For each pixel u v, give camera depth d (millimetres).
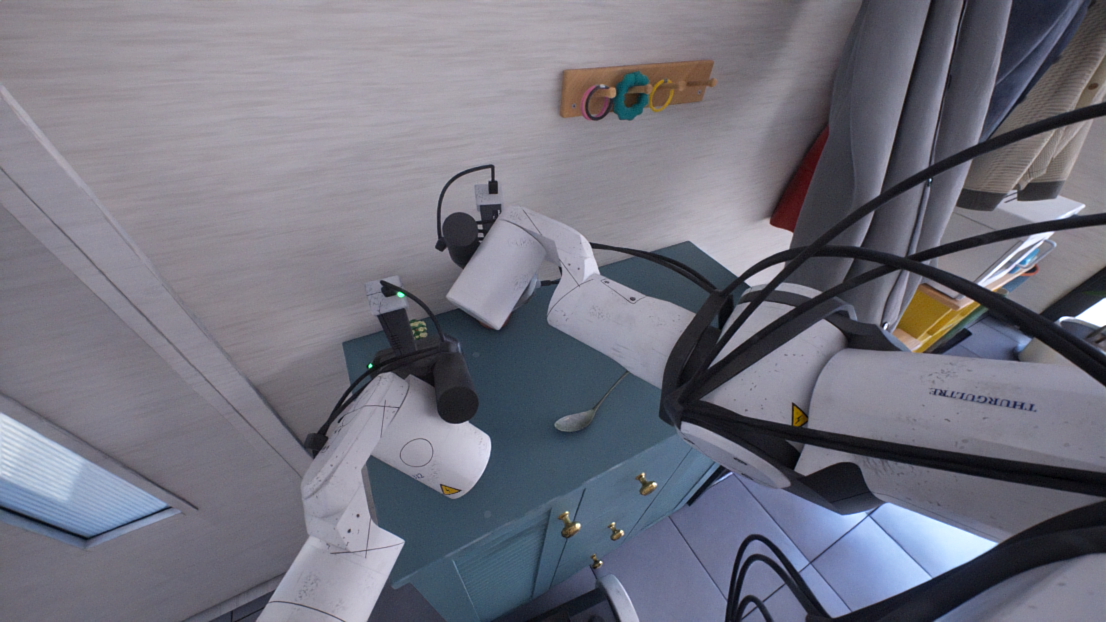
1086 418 150
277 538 1022
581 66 535
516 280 377
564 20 486
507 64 489
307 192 480
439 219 420
